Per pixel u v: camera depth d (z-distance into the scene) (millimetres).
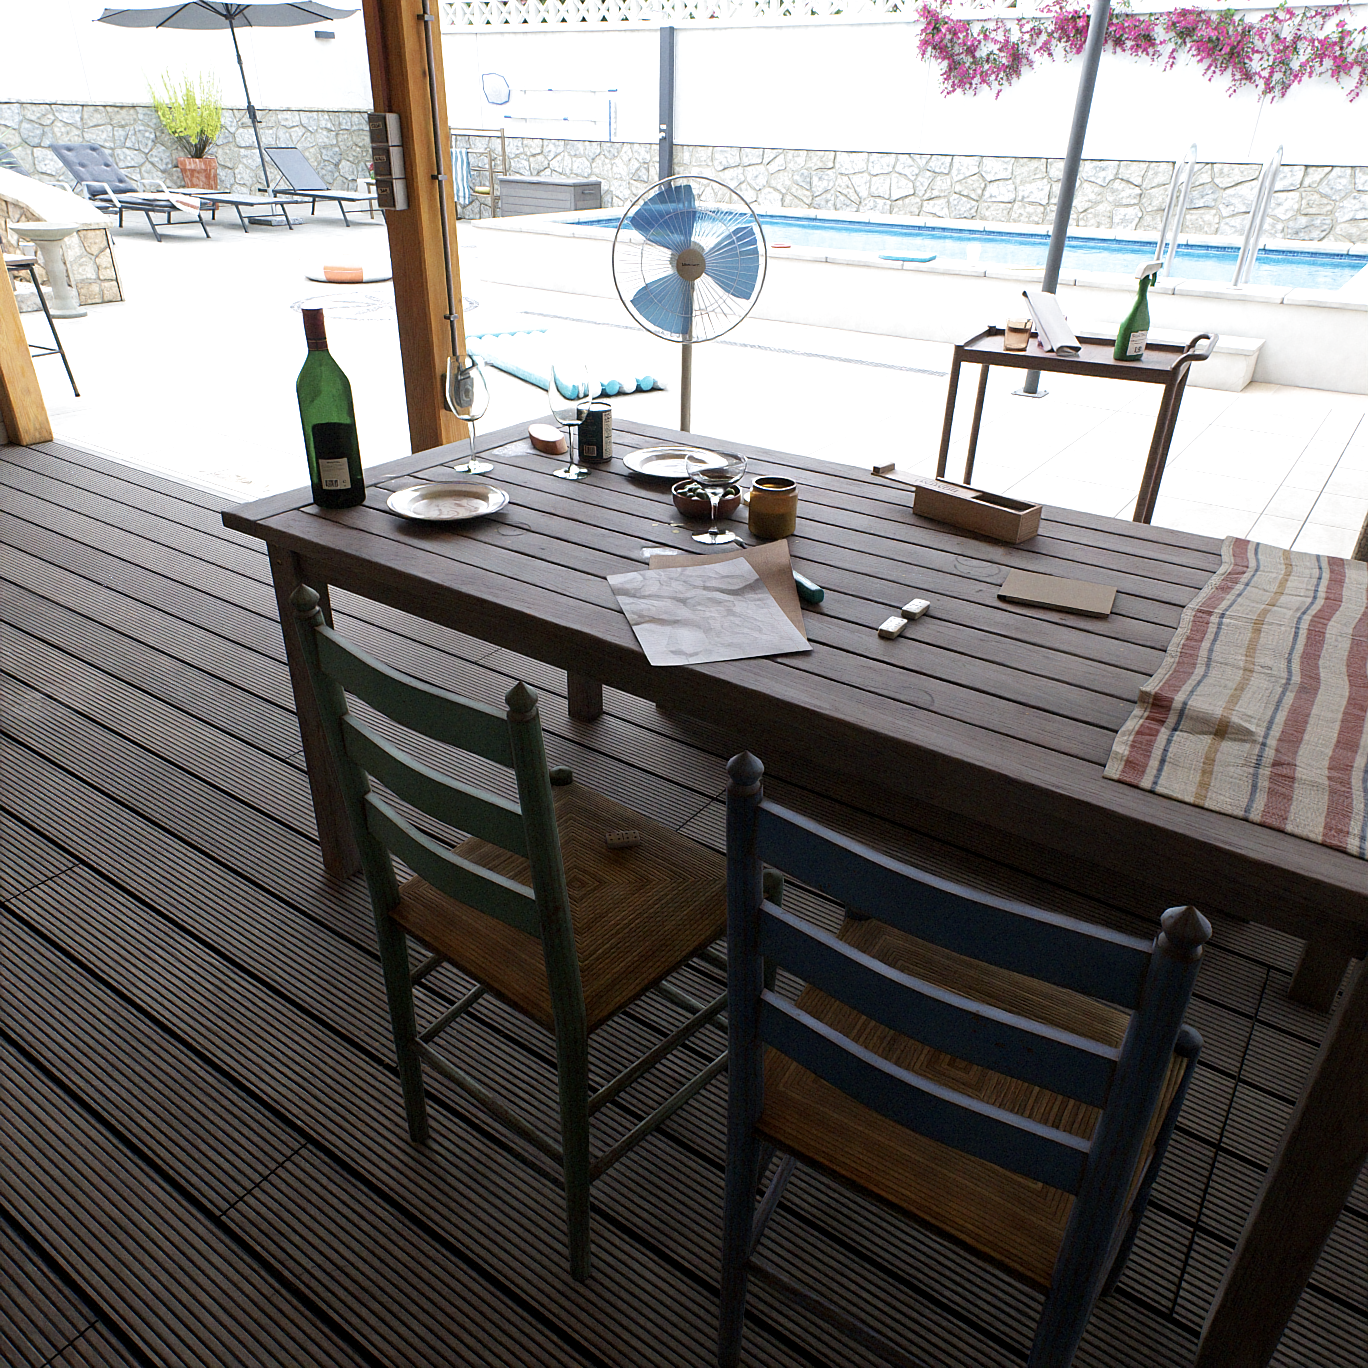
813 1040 951
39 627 3060
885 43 10431
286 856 2152
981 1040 821
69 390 5507
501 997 1244
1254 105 8976
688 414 3050
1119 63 9401
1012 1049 812
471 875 1134
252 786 2367
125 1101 1624
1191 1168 1554
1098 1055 780
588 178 12925
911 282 7156
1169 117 9341
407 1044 1465
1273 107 8911
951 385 3260
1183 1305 1377
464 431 3156
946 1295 1379
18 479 4226
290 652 1875
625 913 1342
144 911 2001
